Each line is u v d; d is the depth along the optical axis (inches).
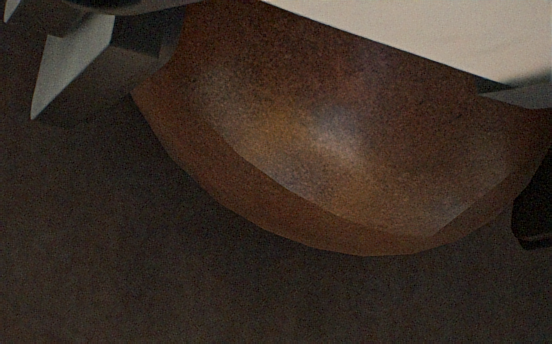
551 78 3.59
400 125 5.72
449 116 5.75
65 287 6.69
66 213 6.86
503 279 8.19
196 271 7.11
